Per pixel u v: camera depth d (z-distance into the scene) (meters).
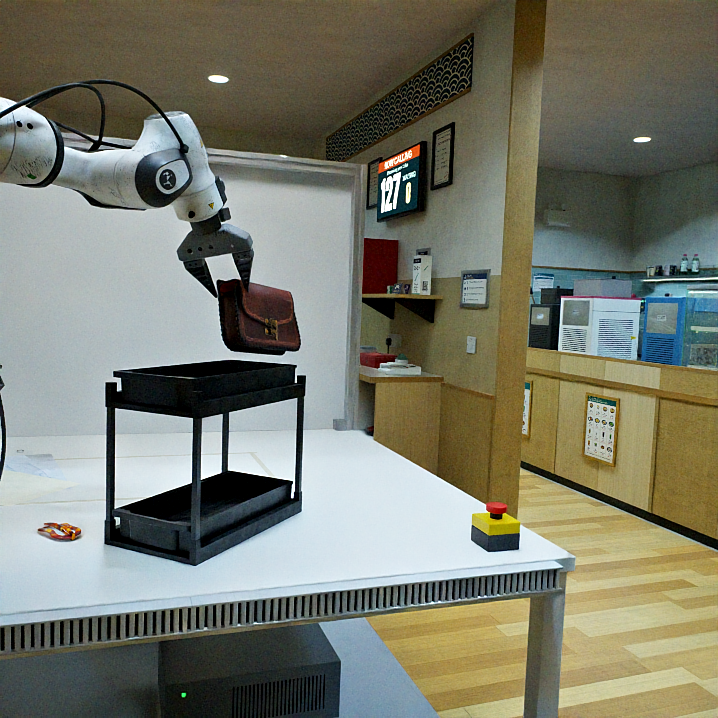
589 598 3.129
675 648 2.689
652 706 2.285
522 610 2.978
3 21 3.874
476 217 3.586
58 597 1.026
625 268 7.752
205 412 1.157
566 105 5.067
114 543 1.238
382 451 2.128
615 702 2.301
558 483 5.187
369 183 5.050
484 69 3.520
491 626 2.818
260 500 1.368
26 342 2.132
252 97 5.155
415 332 4.289
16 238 2.098
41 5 3.639
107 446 1.233
